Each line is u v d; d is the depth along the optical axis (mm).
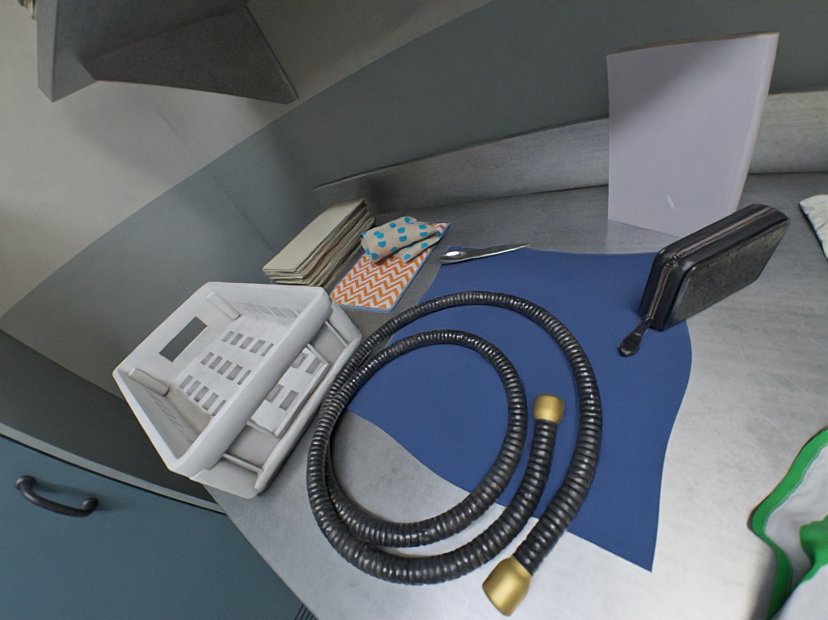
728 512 159
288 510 271
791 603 109
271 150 722
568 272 337
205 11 393
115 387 788
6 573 288
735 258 199
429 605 185
